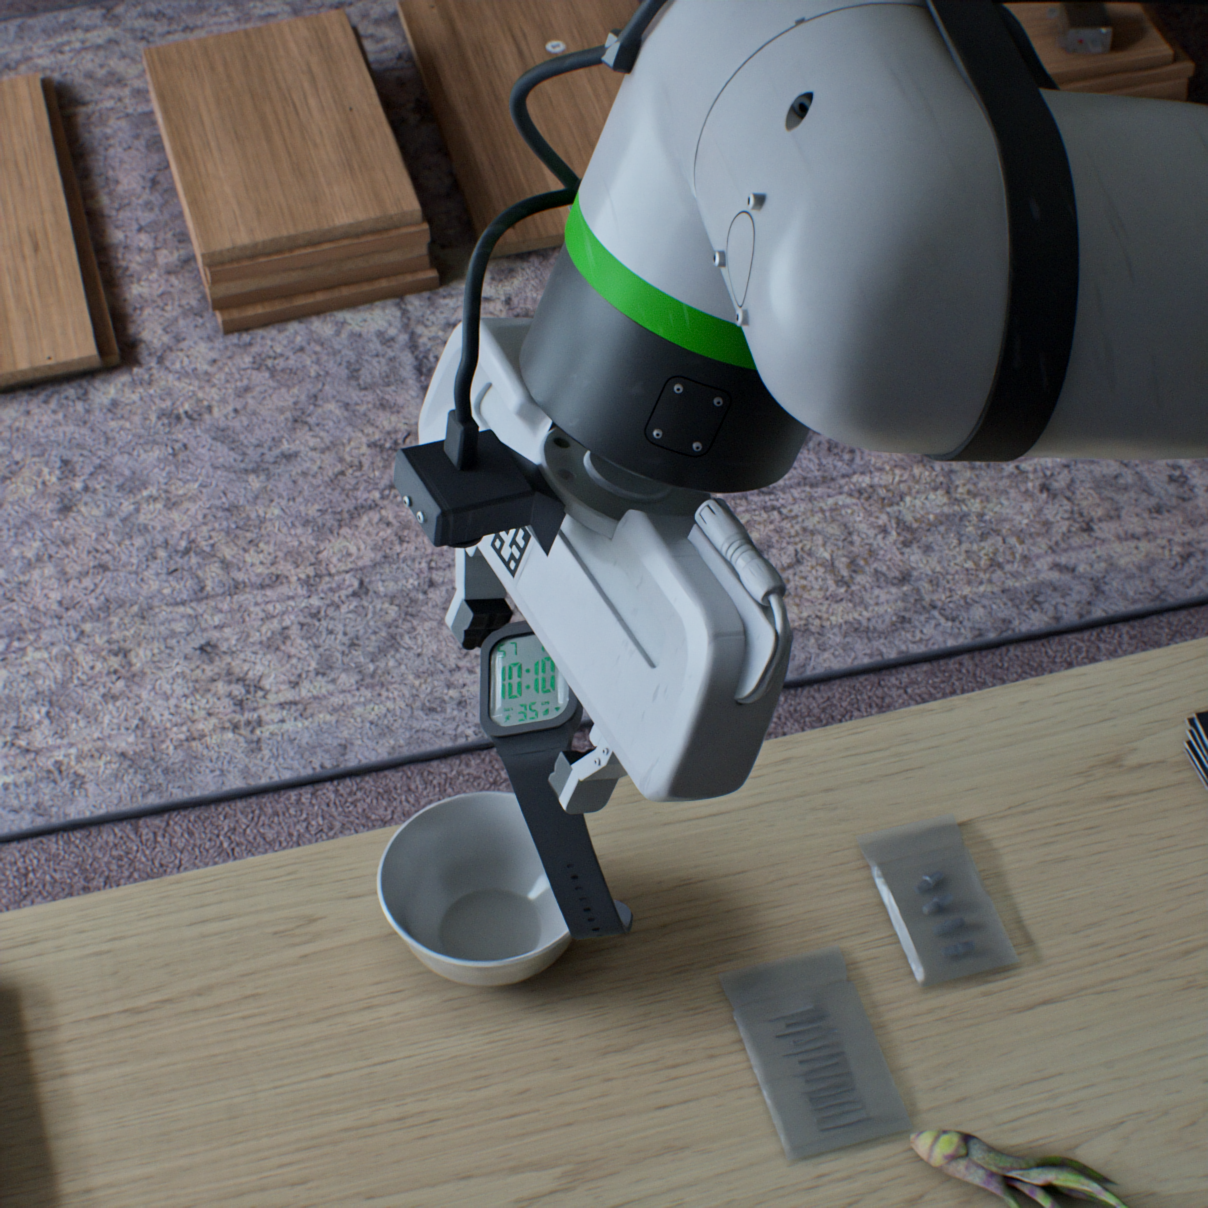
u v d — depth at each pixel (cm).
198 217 270.5
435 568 251.3
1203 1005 143.2
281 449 261.7
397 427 263.5
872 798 152.8
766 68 80.5
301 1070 141.5
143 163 290.8
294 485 258.6
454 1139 138.7
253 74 285.7
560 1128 139.1
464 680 242.5
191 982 145.2
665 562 94.3
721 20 83.8
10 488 259.0
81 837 232.5
